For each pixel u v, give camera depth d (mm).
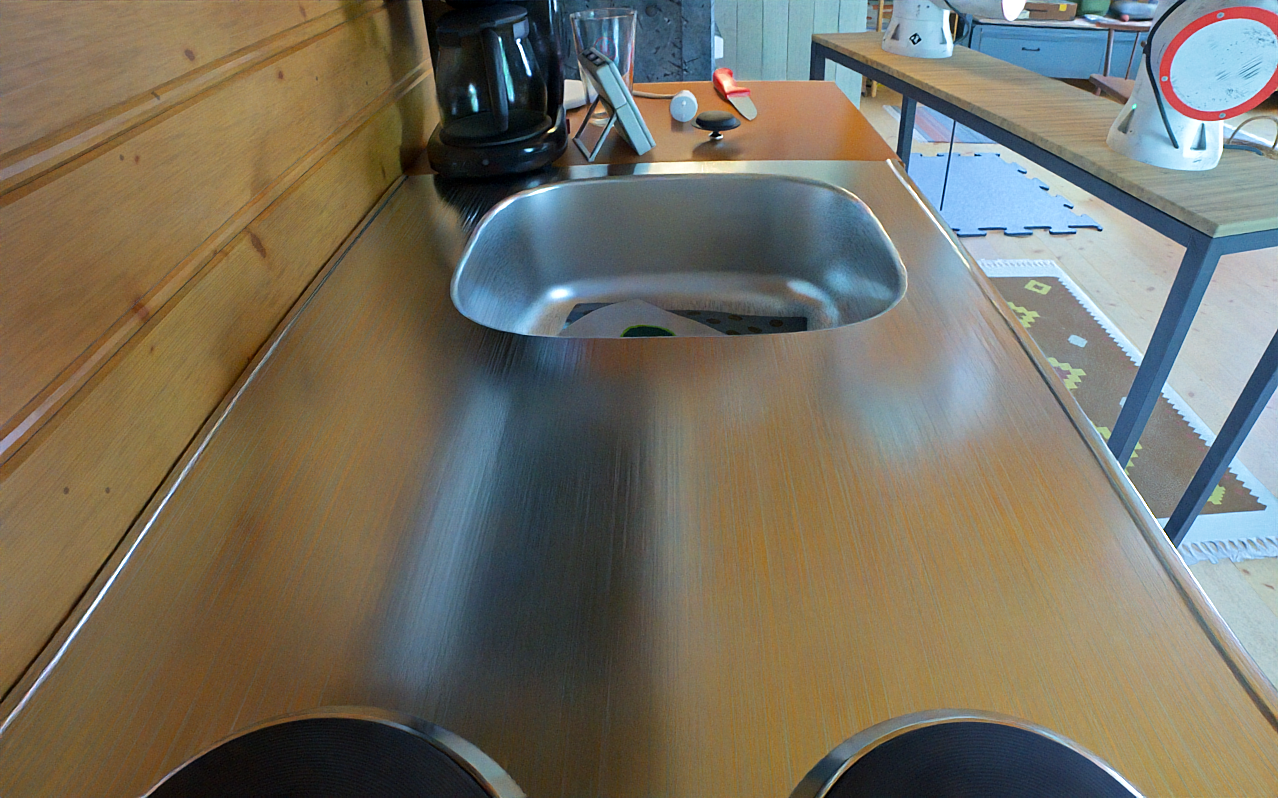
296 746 264
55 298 337
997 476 393
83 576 348
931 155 3419
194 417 458
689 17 1573
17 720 288
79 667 310
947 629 314
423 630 331
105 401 373
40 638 318
